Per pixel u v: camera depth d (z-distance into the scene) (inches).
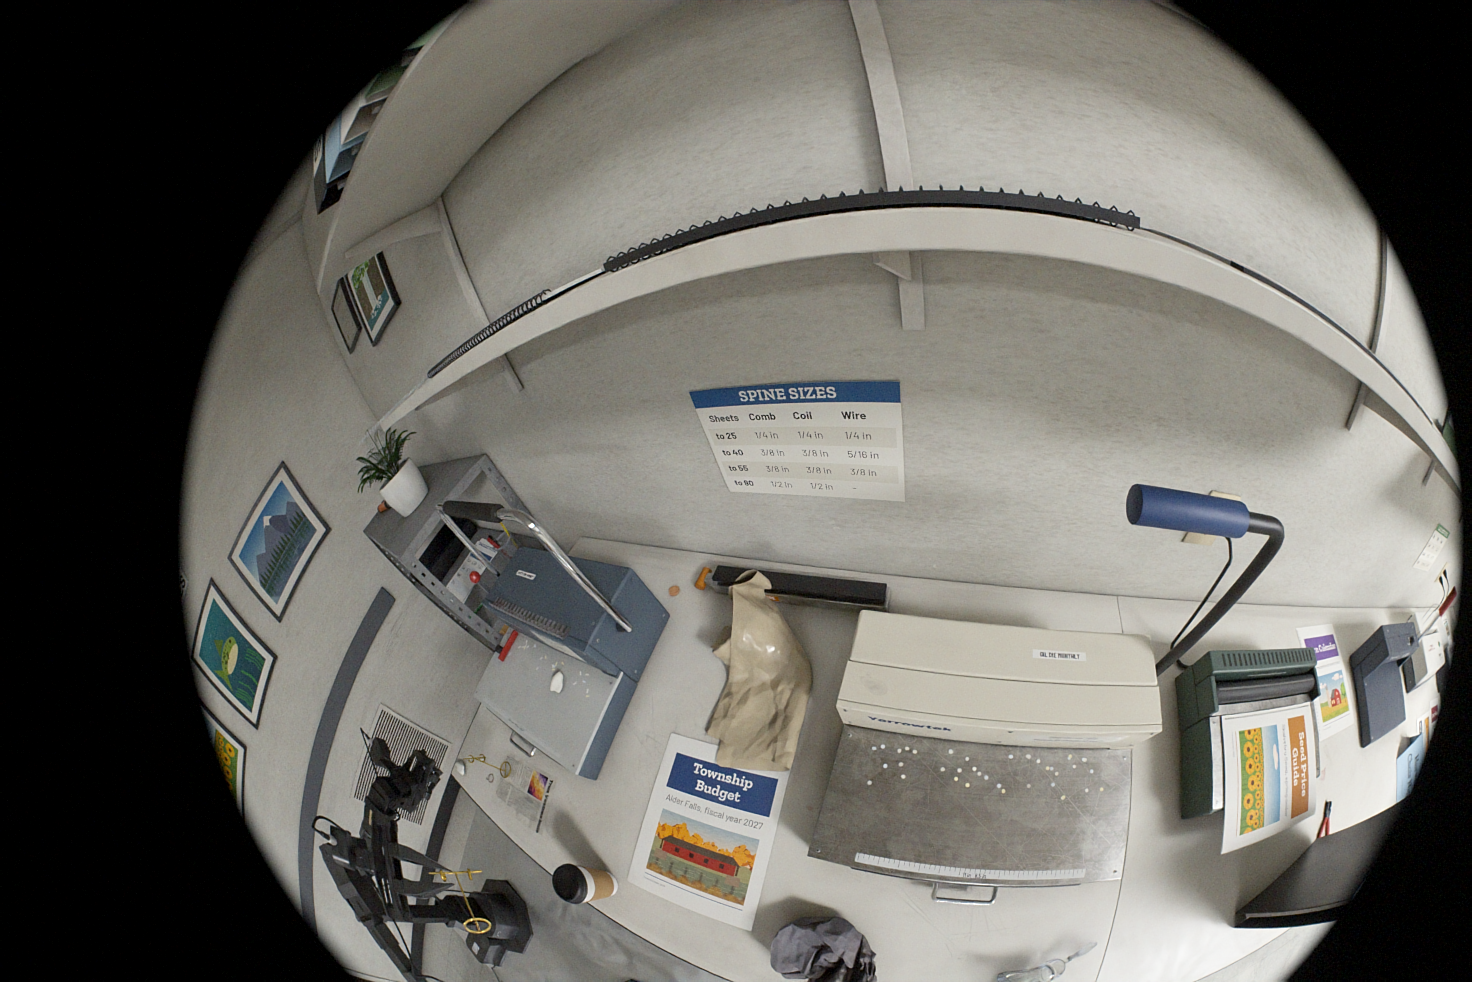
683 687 25.30
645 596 26.21
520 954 13.25
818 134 9.44
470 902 13.67
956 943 12.06
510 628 27.99
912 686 17.29
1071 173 7.92
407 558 23.42
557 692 23.23
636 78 7.08
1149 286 9.87
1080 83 4.58
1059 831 13.39
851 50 6.14
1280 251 4.59
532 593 24.81
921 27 4.69
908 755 18.00
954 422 18.24
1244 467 13.01
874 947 12.76
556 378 22.06
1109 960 8.07
